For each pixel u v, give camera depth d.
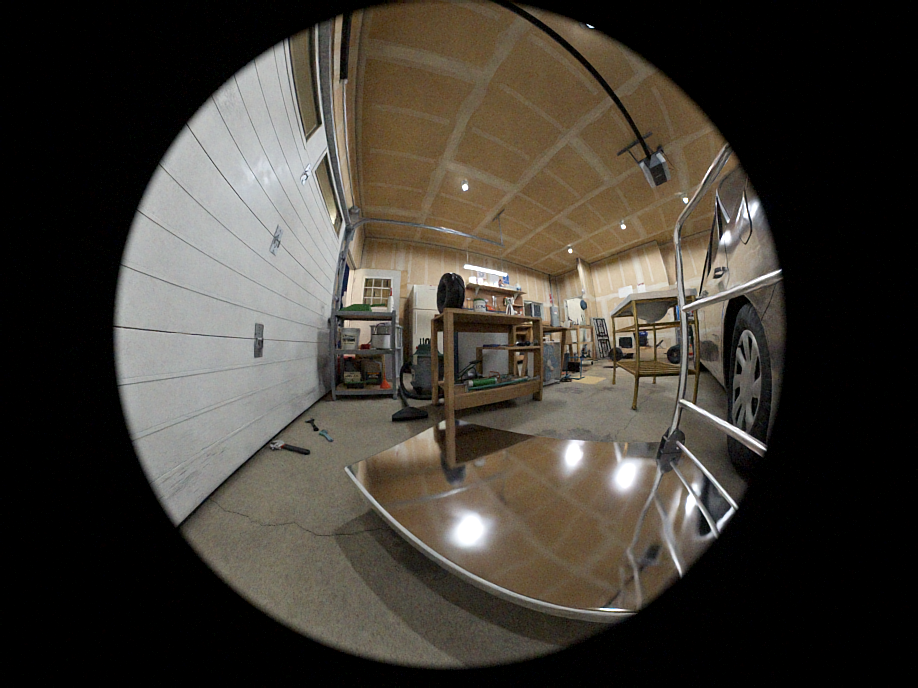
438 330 1.457
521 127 1.064
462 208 2.660
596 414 0.862
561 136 1.037
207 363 0.231
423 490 0.288
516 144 1.314
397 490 0.280
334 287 1.671
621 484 0.185
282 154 0.342
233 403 0.325
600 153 1.048
